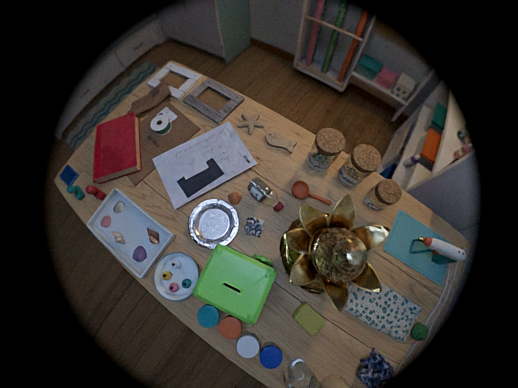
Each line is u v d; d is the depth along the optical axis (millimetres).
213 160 631
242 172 619
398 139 1309
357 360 462
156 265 509
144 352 1092
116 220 568
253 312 335
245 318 332
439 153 628
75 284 1202
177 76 741
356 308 496
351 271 284
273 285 523
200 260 542
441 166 607
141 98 706
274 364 427
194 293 346
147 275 528
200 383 1045
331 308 504
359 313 491
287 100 1648
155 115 684
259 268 357
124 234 556
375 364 449
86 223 571
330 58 1424
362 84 1557
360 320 493
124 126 630
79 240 1298
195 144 649
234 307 337
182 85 711
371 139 1537
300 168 623
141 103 685
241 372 1071
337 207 375
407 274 529
